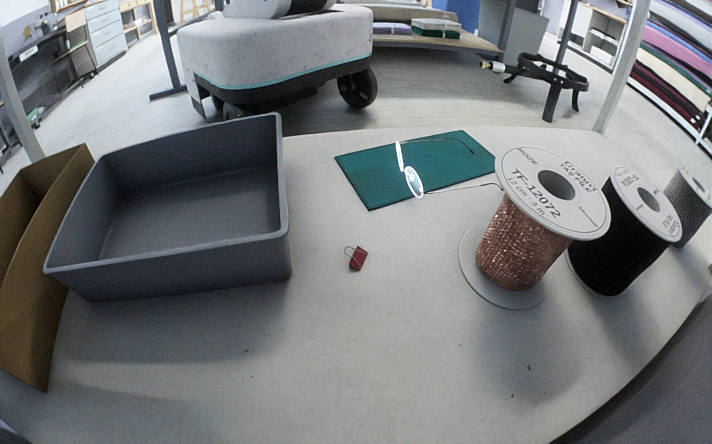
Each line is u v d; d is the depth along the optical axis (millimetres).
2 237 204
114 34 2090
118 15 2050
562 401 194
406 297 281
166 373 203
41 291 182
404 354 240
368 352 241
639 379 236
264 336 245
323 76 714
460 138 491
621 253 229
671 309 242
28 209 285
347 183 397
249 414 192
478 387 215
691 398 77
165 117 1009
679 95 1728
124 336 219
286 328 253
